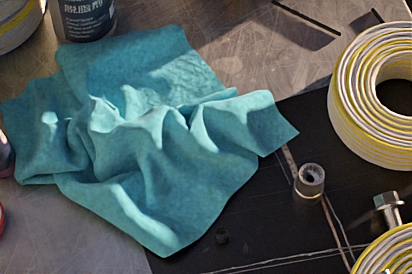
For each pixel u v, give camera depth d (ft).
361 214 3.453
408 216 3.453
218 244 3.394
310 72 3.710
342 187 3.496
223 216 3.440
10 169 3.470
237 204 3.460
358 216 3.449
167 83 3.658
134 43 3.640
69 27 3.601
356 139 3.465
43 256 3.375
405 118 3.432
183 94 3.644
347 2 3.849
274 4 3.827
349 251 3.392
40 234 3.410
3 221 3.383
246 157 3.501
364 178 3.513
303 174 3.392
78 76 3.565
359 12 3.830
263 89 3.674
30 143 3.486
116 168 3.417
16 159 3.454
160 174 3.432
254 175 3.510
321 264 3.370
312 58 3.736
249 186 3.491
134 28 3.779
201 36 3.770
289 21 3.806
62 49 3.649
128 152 3.416
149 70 3.677
